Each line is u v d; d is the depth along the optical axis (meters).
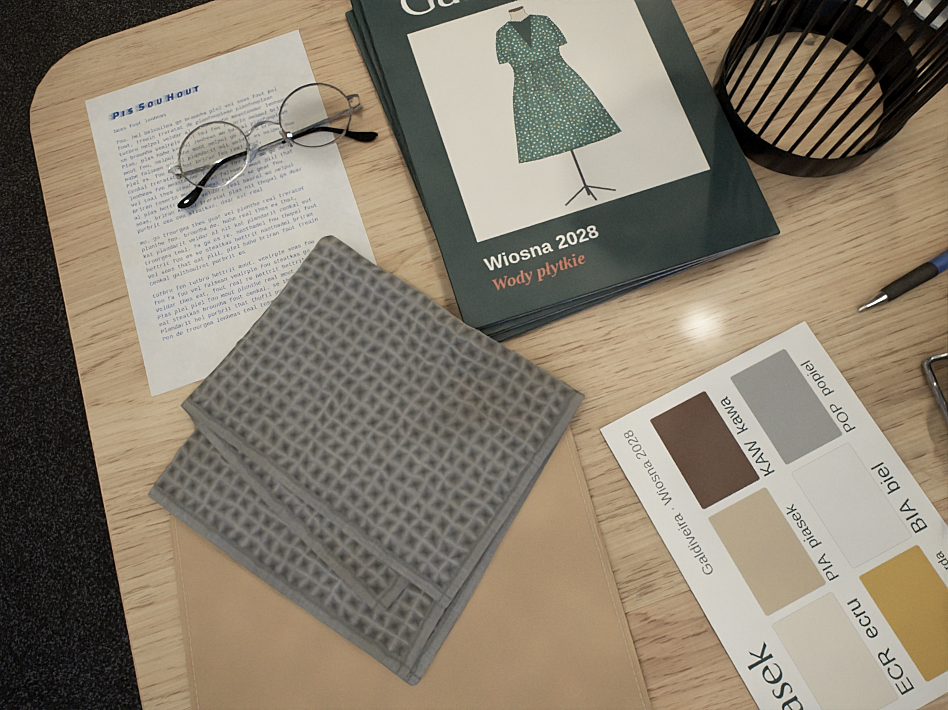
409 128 0.421
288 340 0.395
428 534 0.360
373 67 0.446
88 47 0.470
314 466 0.374
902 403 0.374
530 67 0.427
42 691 1.064
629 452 0.376
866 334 0.385
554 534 0.366
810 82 0.428
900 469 0.364
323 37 0.460
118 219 0.435
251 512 0.374
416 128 0.421
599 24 0.431
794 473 0.367
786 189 0.411
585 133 0.412
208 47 0.464
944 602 0.347
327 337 0.394
